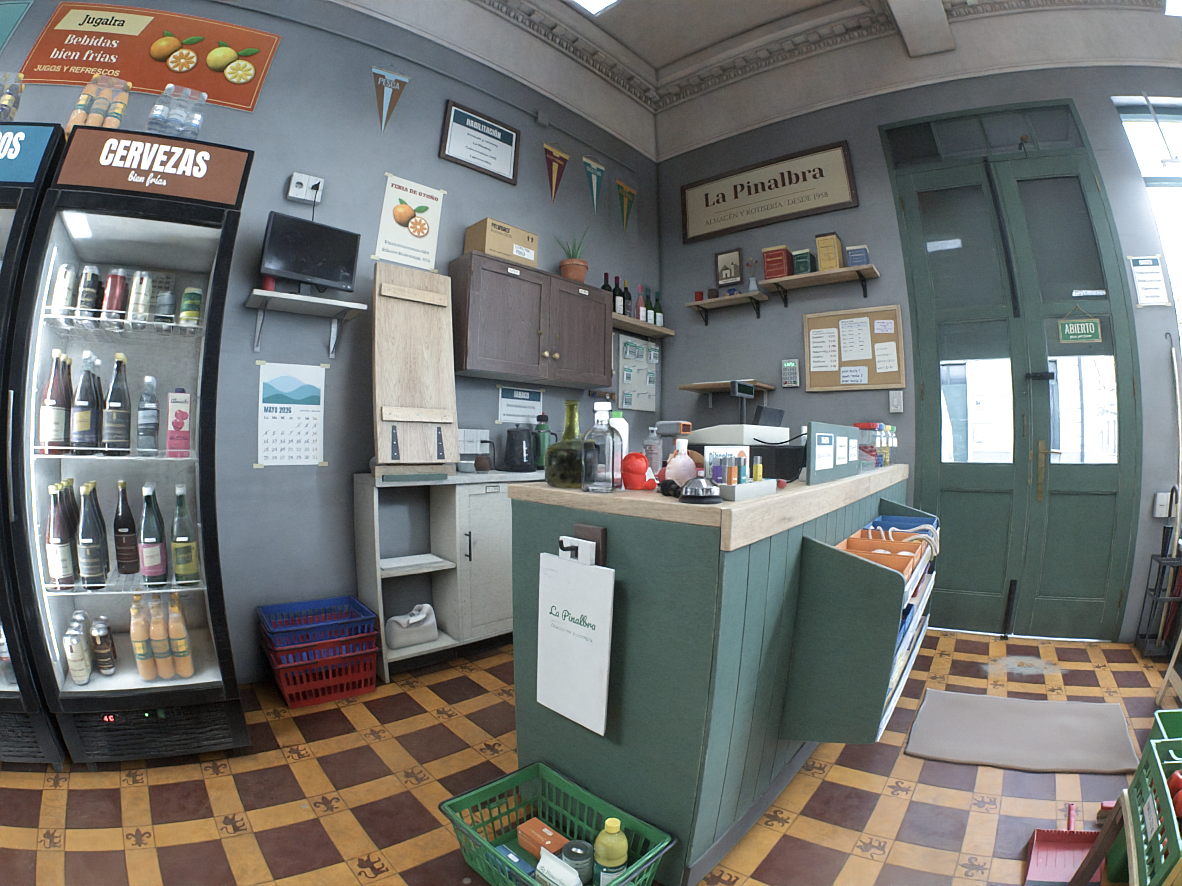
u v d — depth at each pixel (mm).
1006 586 1970
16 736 546
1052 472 1833
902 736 1333
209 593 1098
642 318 3323
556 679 1016
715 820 874
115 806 662
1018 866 555
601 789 997
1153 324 1359
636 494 1053
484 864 903
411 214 2229
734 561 851
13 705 556
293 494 1853
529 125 2756
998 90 1831
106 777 750
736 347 3243
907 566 1001
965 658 1815
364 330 2088
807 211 2833
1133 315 1452
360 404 2082
